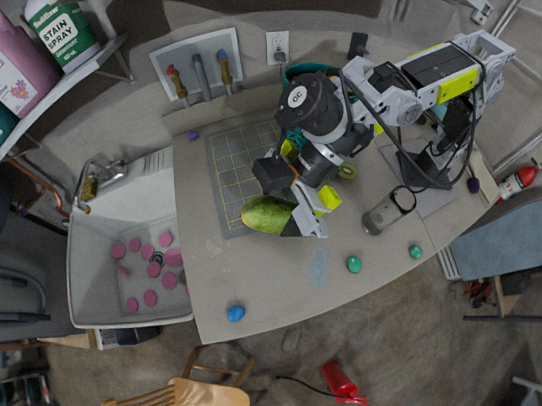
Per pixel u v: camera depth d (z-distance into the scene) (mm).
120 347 1037
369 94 163
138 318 526
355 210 450
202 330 358
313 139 220
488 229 645
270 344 1075
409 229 419
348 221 440
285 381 957
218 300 385
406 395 760
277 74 536
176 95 487
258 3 304
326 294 378
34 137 315
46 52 160
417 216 431
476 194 442
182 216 469
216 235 444
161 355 1038
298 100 176
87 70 173
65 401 635
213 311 375
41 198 538
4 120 138
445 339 900
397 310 1084
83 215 614
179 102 525
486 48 89
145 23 260
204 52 394
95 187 586
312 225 248
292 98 183
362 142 219
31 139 309
